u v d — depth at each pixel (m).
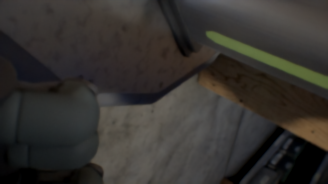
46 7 0.246
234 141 1.819
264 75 0.893
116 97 0.367
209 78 1.034
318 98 0.814
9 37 0.234
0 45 0.232
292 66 0.306
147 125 0.962
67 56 0.284
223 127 1.546
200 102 1.195
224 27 0.327
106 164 0.882
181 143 1.229
